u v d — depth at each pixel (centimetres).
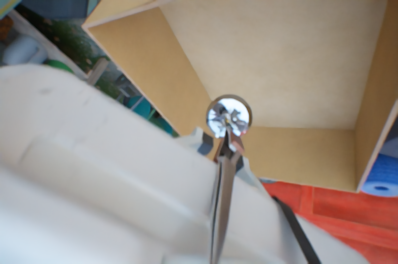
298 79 33.6
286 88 36.0
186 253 6.3
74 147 6.8
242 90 39.8
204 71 38.5
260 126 48.3
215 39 31.9
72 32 164.8
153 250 5.4
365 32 24.8
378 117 22.9
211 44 32.9
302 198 229.5
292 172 40.3
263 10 26.2
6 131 5.6
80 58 191.4
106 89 225.8
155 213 6.8
